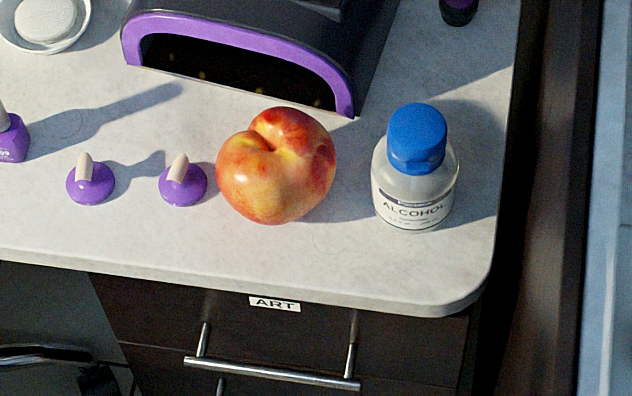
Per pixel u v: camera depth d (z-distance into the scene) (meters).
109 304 1.067
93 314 1.786
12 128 0.993
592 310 0.634
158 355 1.158
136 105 1.044
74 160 1.019
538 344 0.721
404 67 1.053
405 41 1.066
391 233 0.976
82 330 1.774
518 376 0.849
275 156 0.925
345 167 1.007
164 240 0.980
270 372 1.042
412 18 1.078
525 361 0.803
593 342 0.626
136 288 1.027
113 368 1.744
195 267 0.967
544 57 1.028
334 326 1.028
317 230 0.979
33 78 1.061
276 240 0.976
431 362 1.061
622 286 0.762
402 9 1.083
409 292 0.950
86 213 0.994
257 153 0.926
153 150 1.021
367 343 1.048
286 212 0.936
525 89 1.288
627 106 0.860
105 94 1.050
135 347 1.149
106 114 1.040
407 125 0.893
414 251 0.967
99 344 1.762
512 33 1.067
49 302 1.798
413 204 0.928
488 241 0.969
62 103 1.047
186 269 0.967
